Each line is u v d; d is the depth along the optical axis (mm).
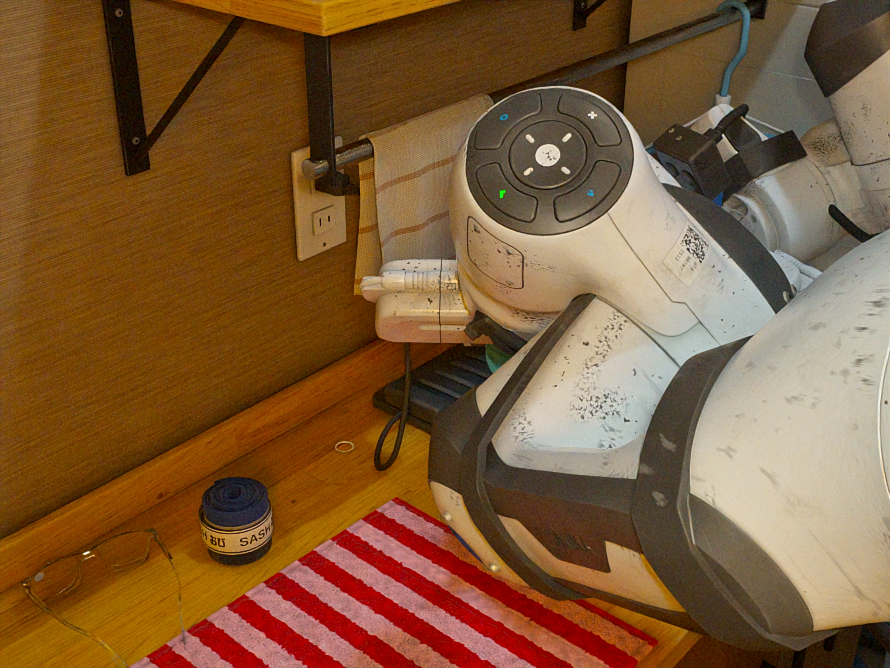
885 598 298
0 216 935
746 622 322
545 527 412
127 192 1023
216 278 1137
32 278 976
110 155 997
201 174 1081
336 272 1270
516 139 475
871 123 766
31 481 1042
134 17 972
